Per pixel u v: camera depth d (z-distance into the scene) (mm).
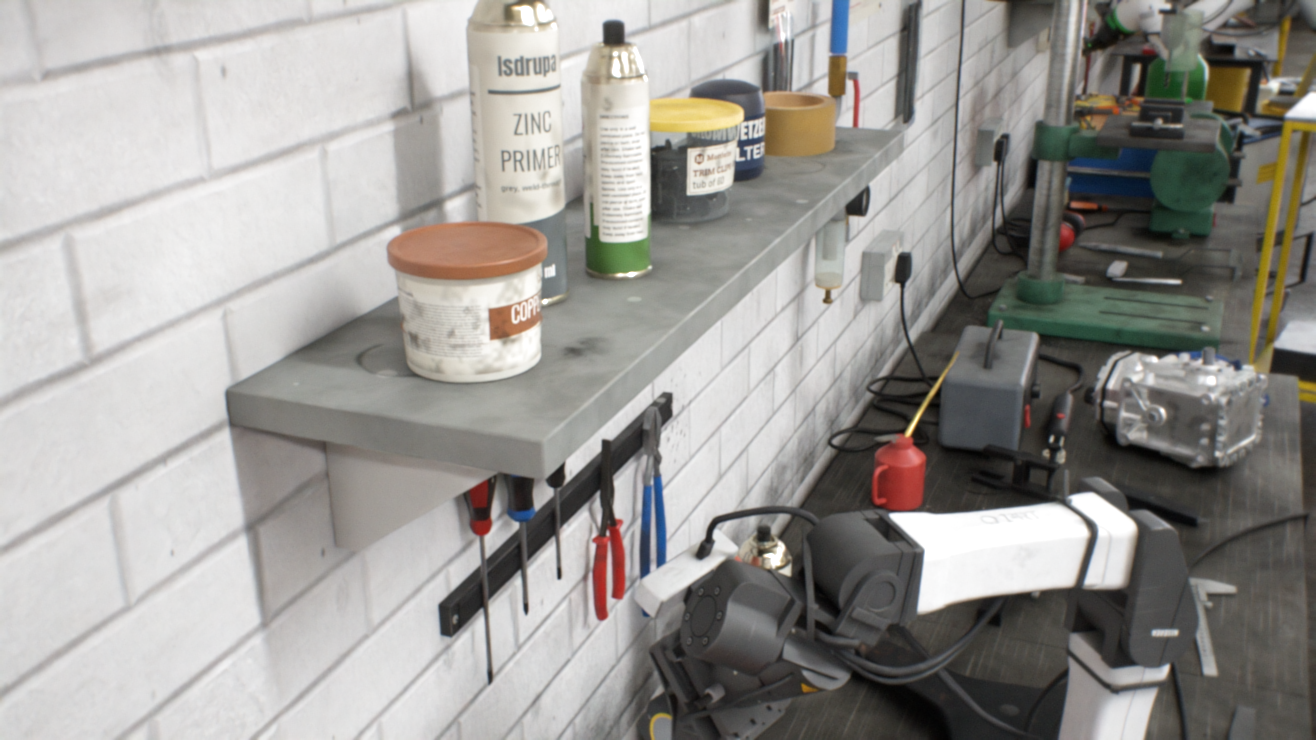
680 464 1675
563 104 1249
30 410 724
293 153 897
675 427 1640
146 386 801
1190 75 4890
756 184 1338
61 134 719
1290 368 4555
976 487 2192
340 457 970
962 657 1750
